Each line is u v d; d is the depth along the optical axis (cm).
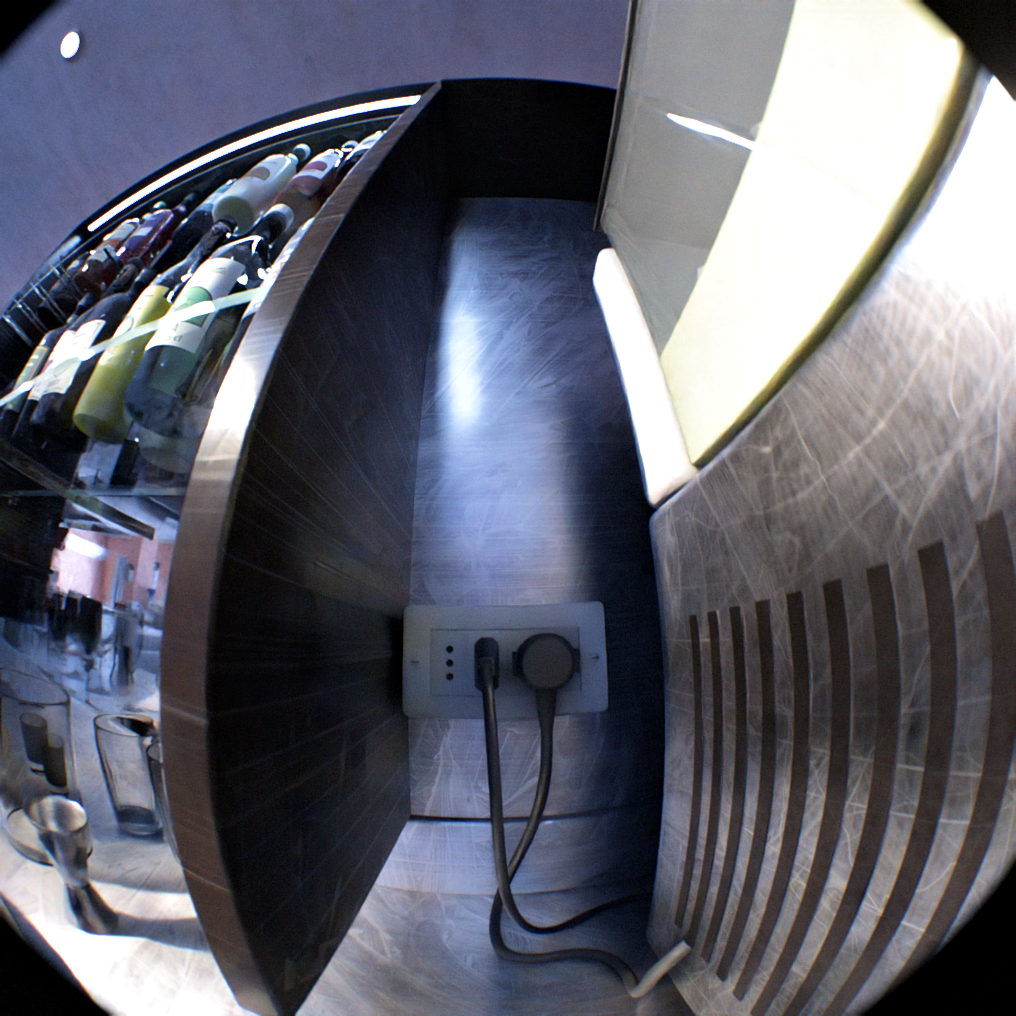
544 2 34.4
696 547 14.3
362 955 9.0
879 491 5.3
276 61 41.6
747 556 10.7
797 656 7.4
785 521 8.8
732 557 11.6
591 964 8.4
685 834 10.3
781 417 8.8
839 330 6.0
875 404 5.2
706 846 8.5
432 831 20.4
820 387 7.0
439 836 20.2
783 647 8.2
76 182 42.7
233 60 36.1
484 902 16.6
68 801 6.0
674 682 14.9
